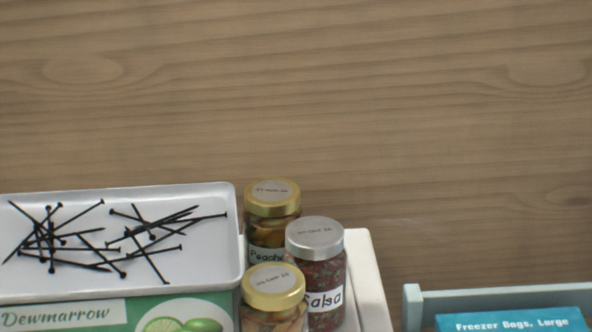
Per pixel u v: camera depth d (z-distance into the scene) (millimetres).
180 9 1440
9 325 1212
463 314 1521
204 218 1332
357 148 1570
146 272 1245
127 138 1533
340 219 1630
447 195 1623
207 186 1383
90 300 1210
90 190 1371
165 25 1450
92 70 1476
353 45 1486
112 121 1517
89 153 1540
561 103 1558
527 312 1524
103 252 1279
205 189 1383
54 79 1478
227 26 1458
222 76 1495
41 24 1436
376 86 1521
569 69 1531
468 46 1500
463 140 1577
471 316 1518
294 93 1517
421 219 1642
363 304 1398
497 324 1502
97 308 1215
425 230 1652
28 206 1364
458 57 1508
